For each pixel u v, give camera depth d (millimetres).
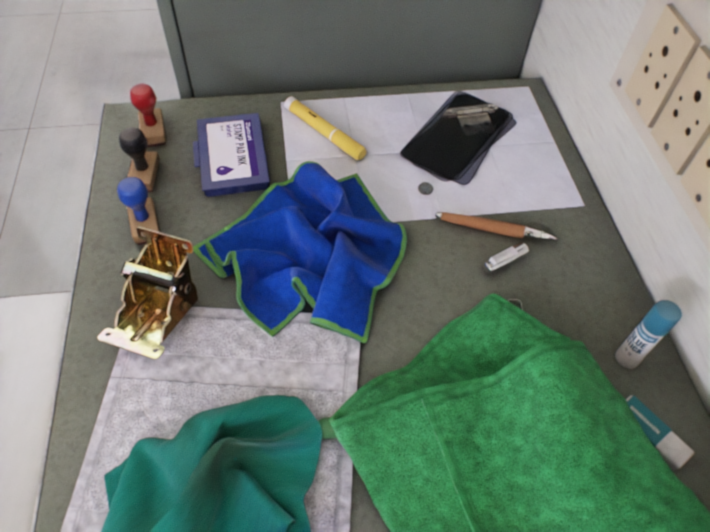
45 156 1724
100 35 2070
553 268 596
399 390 486
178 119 709
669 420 507
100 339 516
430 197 647
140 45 2043
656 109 446
